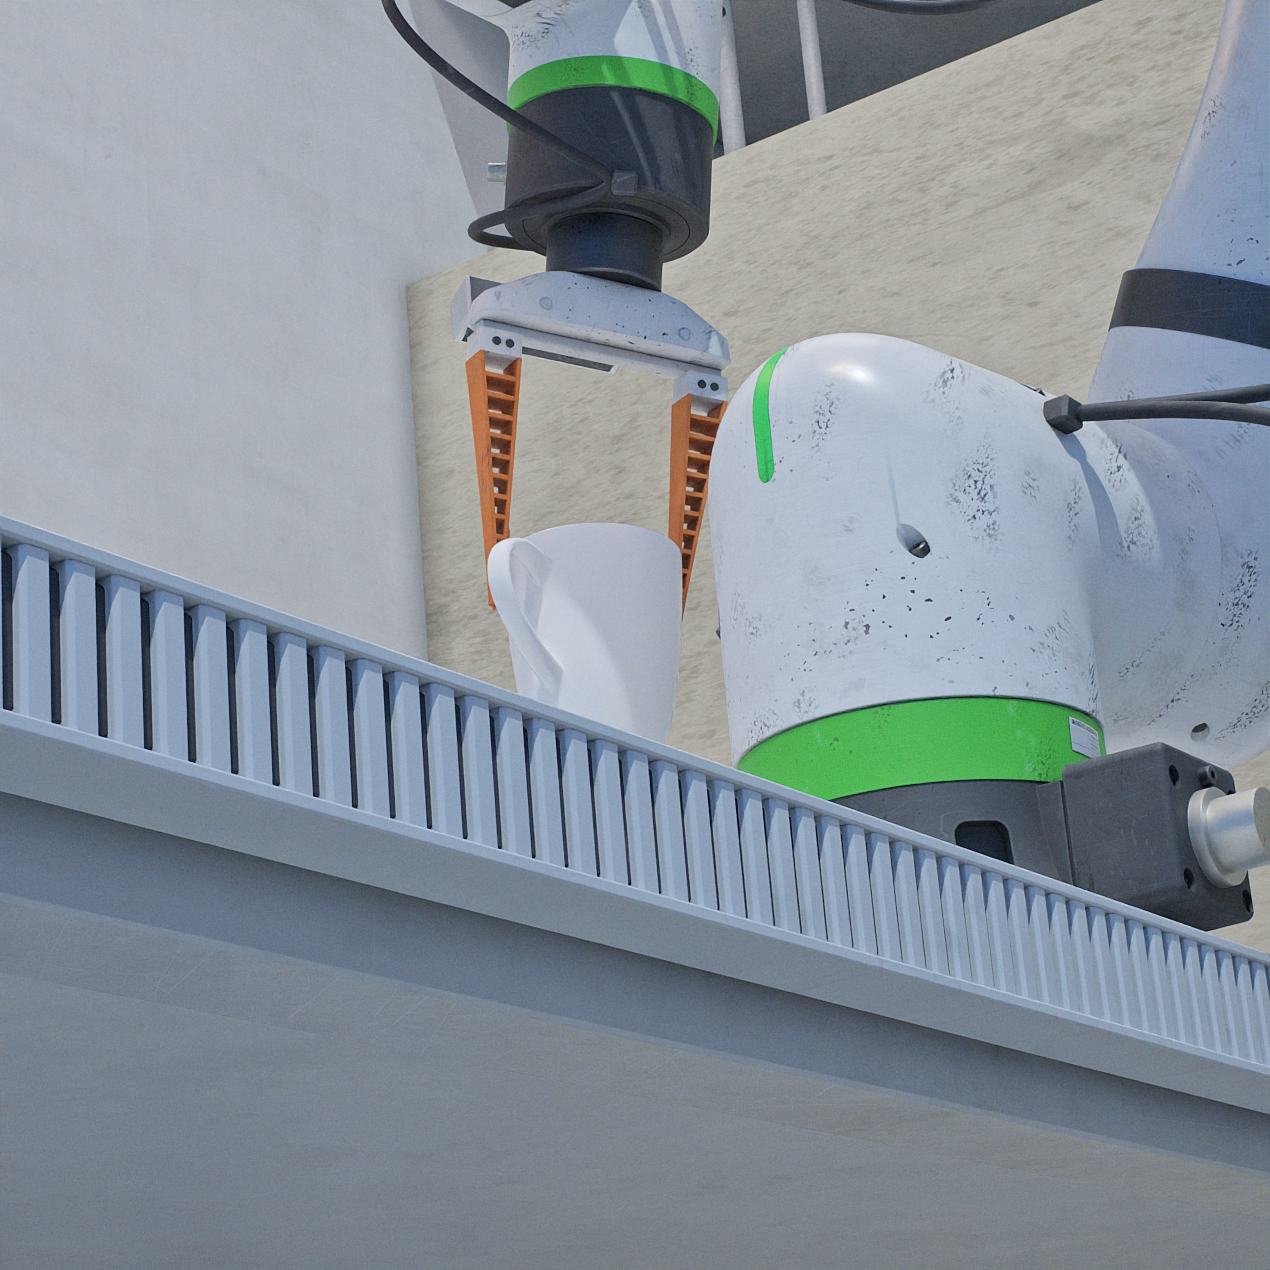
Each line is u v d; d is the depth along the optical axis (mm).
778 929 790
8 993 888
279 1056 992
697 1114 1138
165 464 2942
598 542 1406
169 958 684
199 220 3085
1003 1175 1317
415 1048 789
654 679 1399
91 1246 1305
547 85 1480
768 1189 1304
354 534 3159
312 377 3171
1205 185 1254
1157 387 1239
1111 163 2863
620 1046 806
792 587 1098
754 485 1122
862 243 3008
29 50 2938
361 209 3323
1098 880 1042
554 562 1407
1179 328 1239
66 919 647
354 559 3148
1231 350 1227
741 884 783
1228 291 1230
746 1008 844
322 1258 1383
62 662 608
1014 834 1053
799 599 1095
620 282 1481
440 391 3287
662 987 814
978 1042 944
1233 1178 1085
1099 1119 995
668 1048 812
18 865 636
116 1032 944
